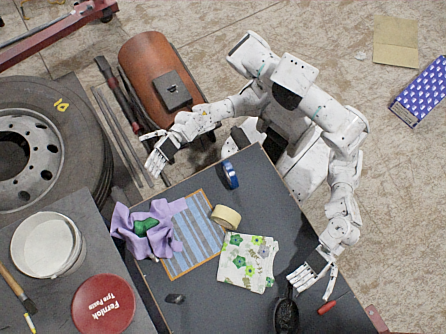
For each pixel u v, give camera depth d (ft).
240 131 6.211
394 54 9.743
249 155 6.001
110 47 9.656
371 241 8.378
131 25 9.860
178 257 5.513
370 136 9.104
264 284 5.403
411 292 8.083
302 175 7.470
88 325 4.955
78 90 9.250
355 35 9.923
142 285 7.498
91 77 9.397
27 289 5.111
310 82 4.526
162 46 8.077
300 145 6.020
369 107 9.327
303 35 9.888
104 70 9.262
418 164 8.924
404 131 9.161
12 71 9.397
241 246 5.527
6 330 4.950
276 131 6.197
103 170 7.816
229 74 9.507
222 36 9.825
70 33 9.295
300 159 7.566
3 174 8.600
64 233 5.100
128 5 10.038
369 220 8.512
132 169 8.683
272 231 5.661
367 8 10.179
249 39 5.153
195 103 7.676
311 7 10.148
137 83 7.966
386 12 10.155
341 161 5.669
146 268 5.467
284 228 5.678
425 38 9.944
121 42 9.706
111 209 8.423
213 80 9.448
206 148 8.924
